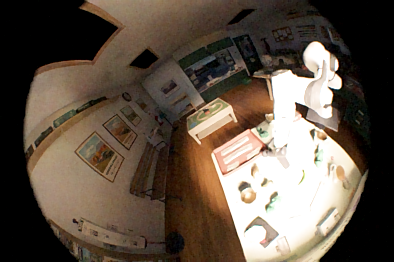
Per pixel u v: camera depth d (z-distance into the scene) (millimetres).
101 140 1057
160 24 793
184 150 2514
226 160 621
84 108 754
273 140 312
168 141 3300
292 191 249
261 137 583
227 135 2013
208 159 1845
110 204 685
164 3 352
